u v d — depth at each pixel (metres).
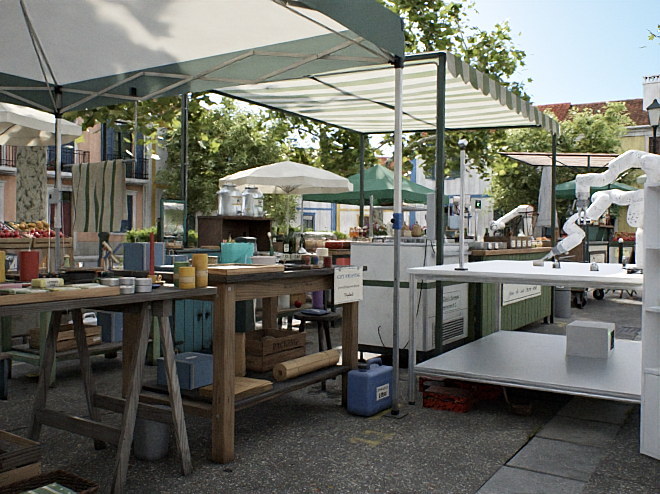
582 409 3.614
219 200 5.861
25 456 2.282
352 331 3.576
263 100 6.489
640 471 2.655
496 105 6.234
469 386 3.843
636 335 6.284
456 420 3.364
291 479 2.530
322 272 3.242
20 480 2.164
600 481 2.542
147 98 4.455
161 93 4.397
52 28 4.204
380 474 2.593
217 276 2.660
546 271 3.502
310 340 5.863
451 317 4.940
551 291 7.190
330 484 2.483
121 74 4.662
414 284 3.645
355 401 3.431
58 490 2.144
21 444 2.393
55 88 4.985
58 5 3.930
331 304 6.724
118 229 4.672
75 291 2.035
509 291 5.807
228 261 3.464
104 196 4.750
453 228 10.605
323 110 6.978
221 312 2.687
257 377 3.263
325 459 2.759
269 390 2.993
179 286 2.476
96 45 4.291
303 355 3.669
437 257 4.438
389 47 3.290
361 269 3.575
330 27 3.624
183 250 4.836
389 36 3.290
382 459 2.767
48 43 4.415
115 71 4.643
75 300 2.019
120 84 4.608
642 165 3.356
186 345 4.892
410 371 3.662
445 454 2.838
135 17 3.852
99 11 3.883
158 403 2.894
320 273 3.226
